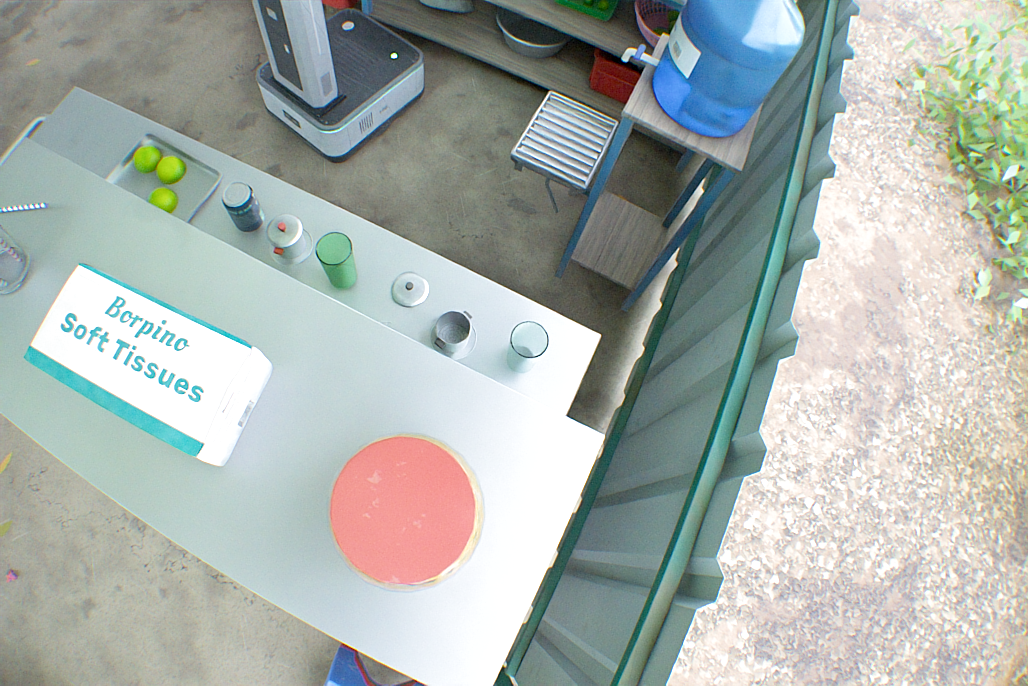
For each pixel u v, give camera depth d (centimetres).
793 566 193.6
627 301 209.9
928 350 231.3
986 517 208.9
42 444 51.6
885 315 233.7
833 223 245.9
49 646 152.7
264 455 54.8
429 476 39.6
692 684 176.7
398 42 214.9
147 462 52.8
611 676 91.1
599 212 209.0
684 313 173.2
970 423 222.5
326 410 57.0
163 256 60.0
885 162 265.0
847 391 219.0
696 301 164.6
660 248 228.2
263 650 164.6
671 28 201.8
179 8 243.5
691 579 82.6
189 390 48.8
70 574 161.9
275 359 58.0
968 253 254.5
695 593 78.8
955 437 219.2
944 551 201.7
